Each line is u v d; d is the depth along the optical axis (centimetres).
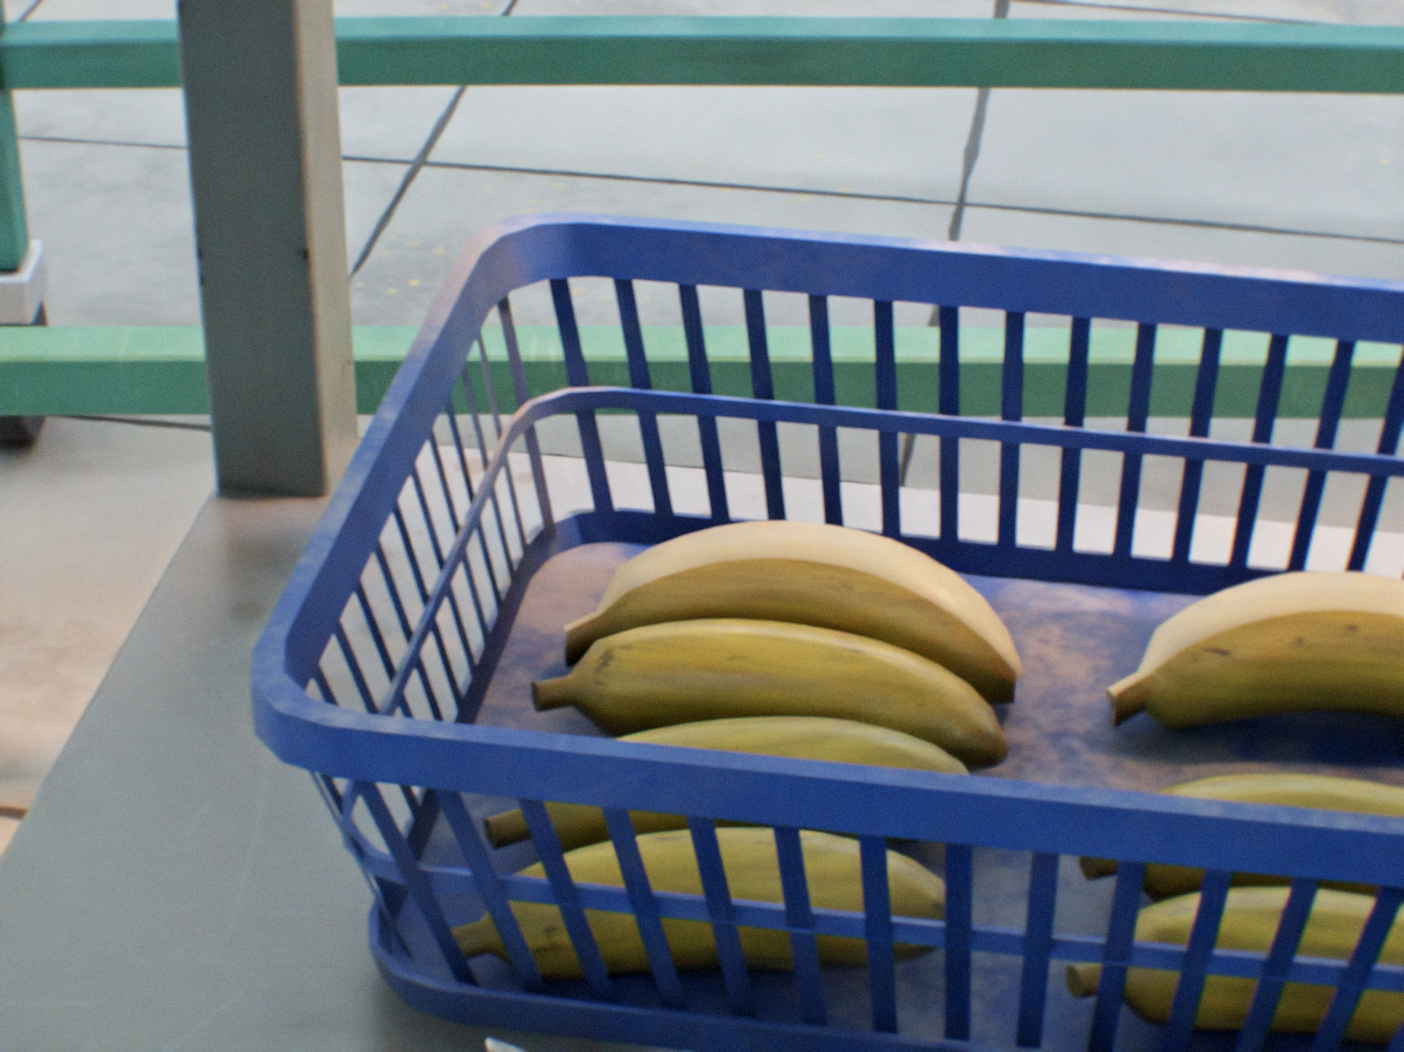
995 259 85.9
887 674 79.3
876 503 93.5
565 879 69.0
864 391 105.4
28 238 136.8
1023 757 81.7
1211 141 169.1
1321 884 73.8
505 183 164.1
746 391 105.4
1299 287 84.6
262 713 67.7
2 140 131.8
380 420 77.8
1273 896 71.0
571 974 73.5
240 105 87.2
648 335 106.1
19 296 135.1
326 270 91.0
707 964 73.4
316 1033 72.6
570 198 162.5
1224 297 85.1
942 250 86.1
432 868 70.0
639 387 89.3
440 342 81.8
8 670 124.5
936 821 64.8
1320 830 63.2
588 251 87.9
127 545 132.8
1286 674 80.6
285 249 89.5
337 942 75.6
